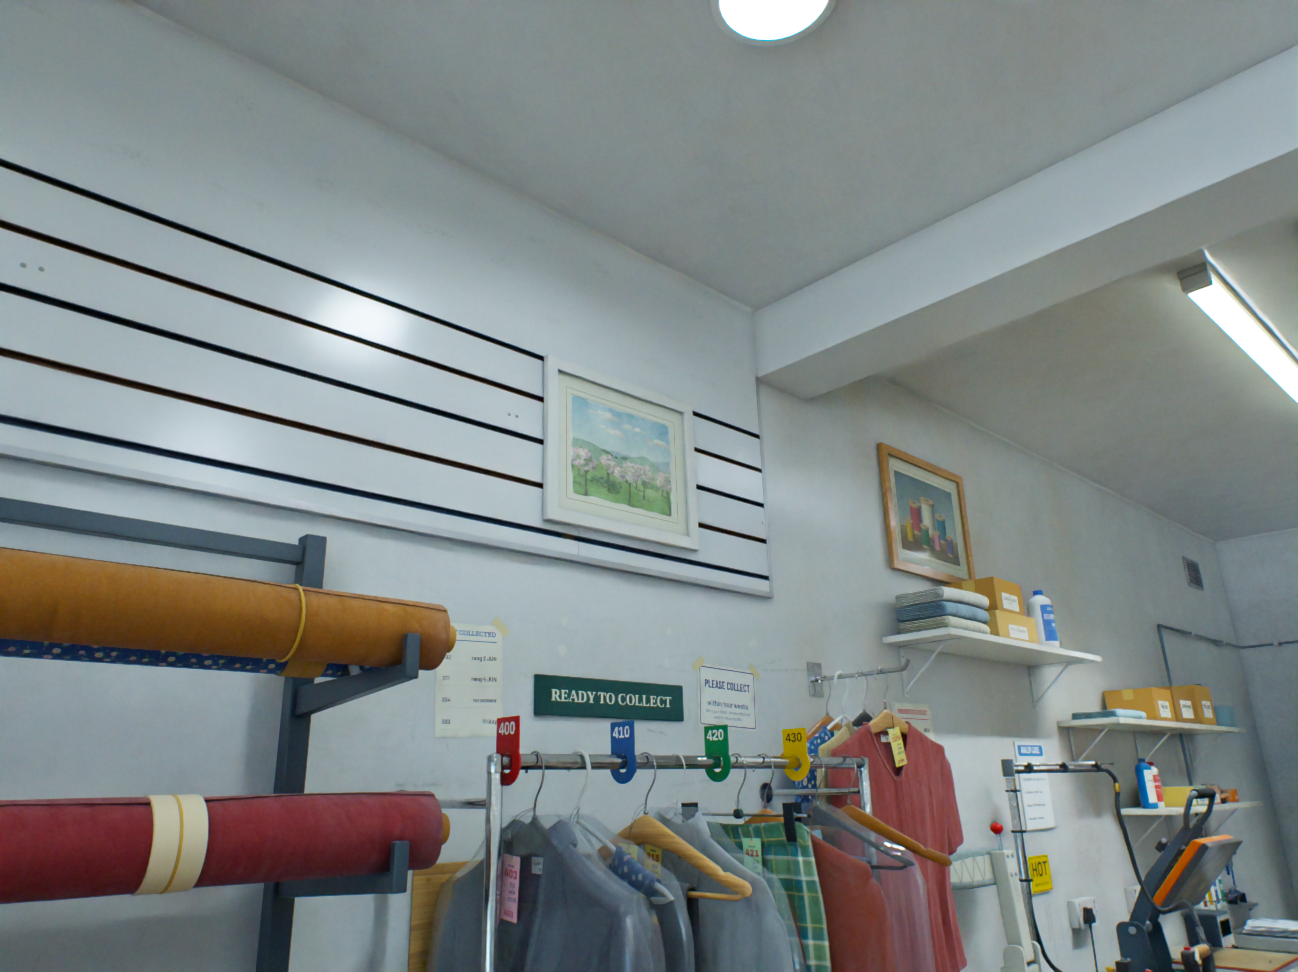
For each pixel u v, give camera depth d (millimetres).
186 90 1614
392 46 1690
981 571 3283
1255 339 2771
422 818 1181
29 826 903
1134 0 1628
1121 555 4302
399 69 1744
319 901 1447
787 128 1925
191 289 1532
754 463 2485
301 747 1418
